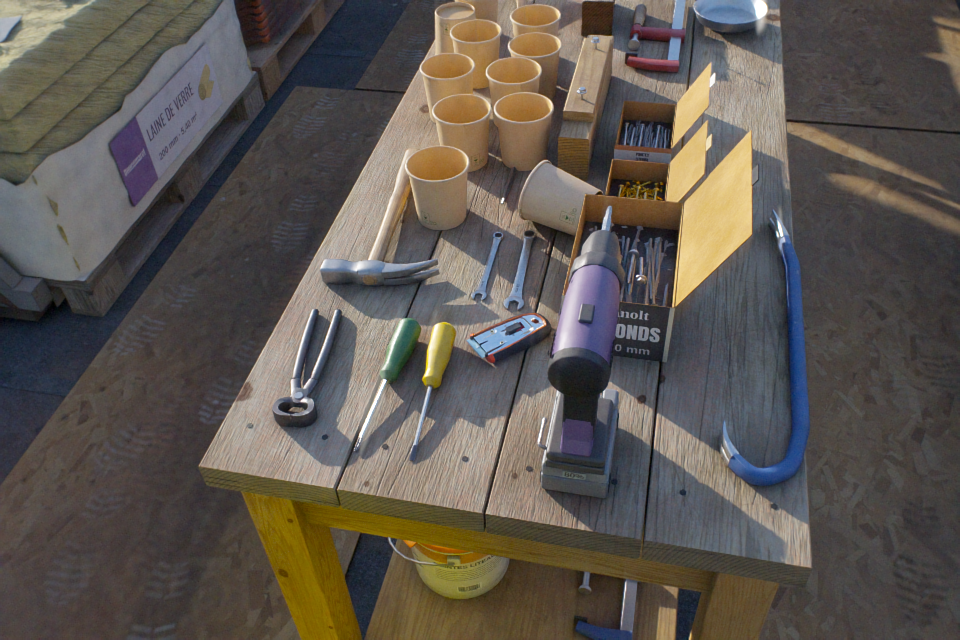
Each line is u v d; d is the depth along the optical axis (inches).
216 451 41.48
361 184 57.07
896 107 122.40
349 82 135.67
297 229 108.20
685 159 50.15
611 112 62.16
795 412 40.77
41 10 92.30
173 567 74.41
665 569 42.32
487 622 60.76
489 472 39.86
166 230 109.12
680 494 38.52
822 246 101.25
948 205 105.74
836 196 108.08
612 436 38.61
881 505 75.67
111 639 69.91
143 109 100.89
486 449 40.83
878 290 95.41
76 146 90.56
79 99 91.23
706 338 45.42
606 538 37.50
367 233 53.24
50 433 85.97
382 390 43.16
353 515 45.34
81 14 90.83
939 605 68.81
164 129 105.57
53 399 89.79
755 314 46.55
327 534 50.26
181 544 76.03
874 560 71.90
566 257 50.71
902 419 82.38
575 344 32.03
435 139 60.63
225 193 114.65
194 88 111.08
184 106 109.30
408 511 39.56
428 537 45.20
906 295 94.64
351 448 41.33
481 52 63.26
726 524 37.32
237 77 122.34
